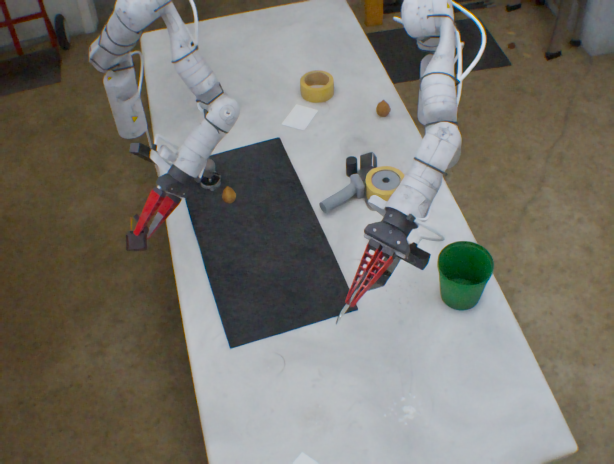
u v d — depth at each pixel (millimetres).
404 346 1649
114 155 3223
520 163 3060
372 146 2085
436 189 1392
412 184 1377
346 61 2358
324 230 1888
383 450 1485
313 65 2352
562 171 3018
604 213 2852
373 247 1376
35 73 3682
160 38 2510
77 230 2937
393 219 1366
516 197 2933
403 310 1713
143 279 2754
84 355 2540
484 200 2931
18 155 3267
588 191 2935
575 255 2721
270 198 1965
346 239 1864
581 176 2994
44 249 2878
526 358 1607
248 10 3943
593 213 2855
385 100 2217
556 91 3368
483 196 2945
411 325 1685
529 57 3545
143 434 2329
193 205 1964
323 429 1524
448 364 1611
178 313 2644
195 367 1639
